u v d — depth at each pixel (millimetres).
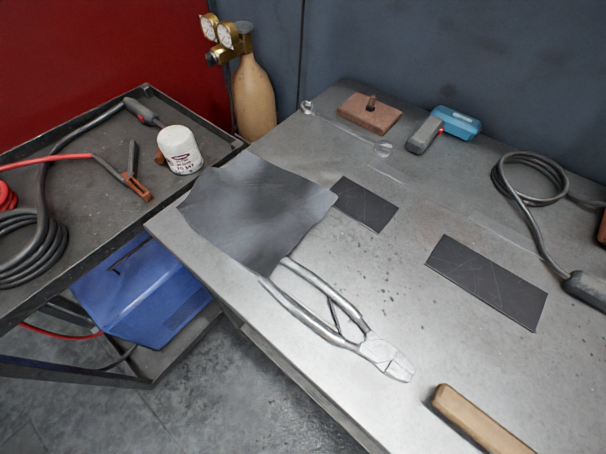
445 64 562
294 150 563
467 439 311
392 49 608
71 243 536
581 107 473
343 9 619
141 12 724
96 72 719
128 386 836
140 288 804
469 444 309
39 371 543
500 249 442
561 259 433
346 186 505
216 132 696
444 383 311
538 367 351
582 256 436
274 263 406
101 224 560
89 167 645
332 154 557
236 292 402
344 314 386
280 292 388
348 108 606
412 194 502
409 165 541
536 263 429
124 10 695
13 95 623
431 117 570
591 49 423
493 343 366
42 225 488
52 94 675
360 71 691
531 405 329
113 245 520
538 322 376
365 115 593
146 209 581
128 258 856
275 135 587
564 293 403
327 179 521
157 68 830
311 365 351
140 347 1053
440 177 524
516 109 535
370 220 465
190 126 726
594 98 456
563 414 324
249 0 765
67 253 525
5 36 567
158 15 758
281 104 962
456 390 337
